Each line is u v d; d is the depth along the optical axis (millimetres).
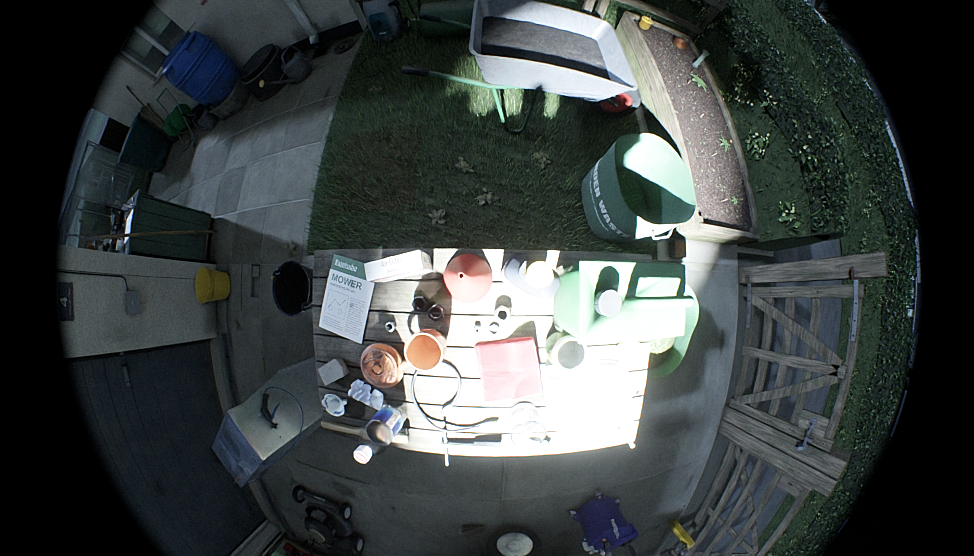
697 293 1361
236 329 1361
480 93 1430
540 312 608
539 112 1421
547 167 1400
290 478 1293
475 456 1318
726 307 1353
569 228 1381
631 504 1277
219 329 1361
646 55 1175
